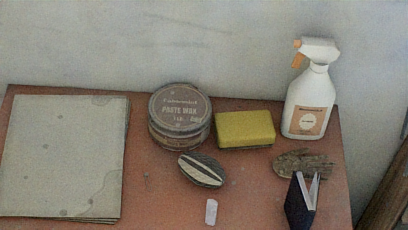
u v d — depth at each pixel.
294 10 1.191
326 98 1.213
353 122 1.427
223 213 1.185
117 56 1.298
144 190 1.208
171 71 1.326
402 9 1.176
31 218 1.153
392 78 1.316
